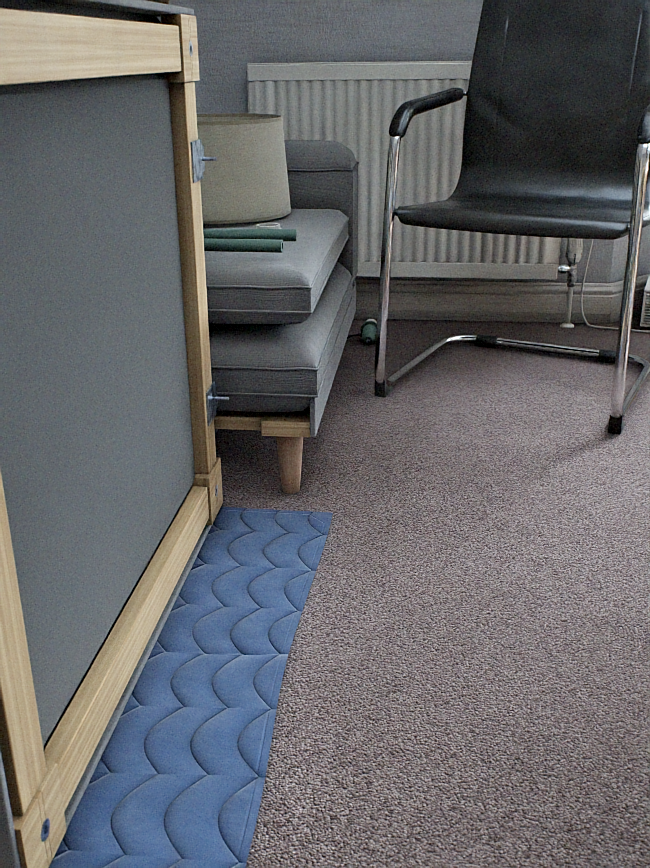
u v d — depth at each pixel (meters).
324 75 2.610
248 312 1.616
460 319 2.907
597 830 1.004
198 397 1.551
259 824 1.017
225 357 1.649
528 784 1.068
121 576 1.222
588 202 2.261
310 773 1.088
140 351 1.270
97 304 1.099
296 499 1.756
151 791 1.062
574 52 2.250
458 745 1.129
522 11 2.296
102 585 1.150
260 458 1.936
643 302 2.750
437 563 1.531
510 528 1.640
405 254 2.772
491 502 1.736
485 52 2.345
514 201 2.316
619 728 1.155
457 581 1.479
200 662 1.285
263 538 1.612
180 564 1.434
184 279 1.478
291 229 1.743
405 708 1.194
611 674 1.254
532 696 1.214
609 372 2.425
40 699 0.972
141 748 1.127
